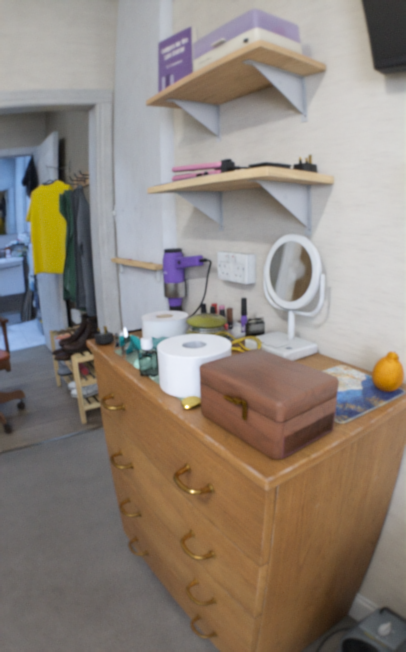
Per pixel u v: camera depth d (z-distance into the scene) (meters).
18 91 1.534
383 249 0.789
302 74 0.819
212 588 0.777
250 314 1.228
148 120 1.432
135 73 1.462
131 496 1.138
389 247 0.775
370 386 0.771
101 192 1.952
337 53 0.730
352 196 0.826
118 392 1.015
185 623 1.029
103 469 1.913
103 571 1.248
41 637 0.901
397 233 0.749
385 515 0.855
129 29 1.445
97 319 2.352
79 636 0.936
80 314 2.962
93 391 2.477
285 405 0.527
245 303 1.124
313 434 0.585
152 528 1.037
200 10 1.091
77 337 2.444
